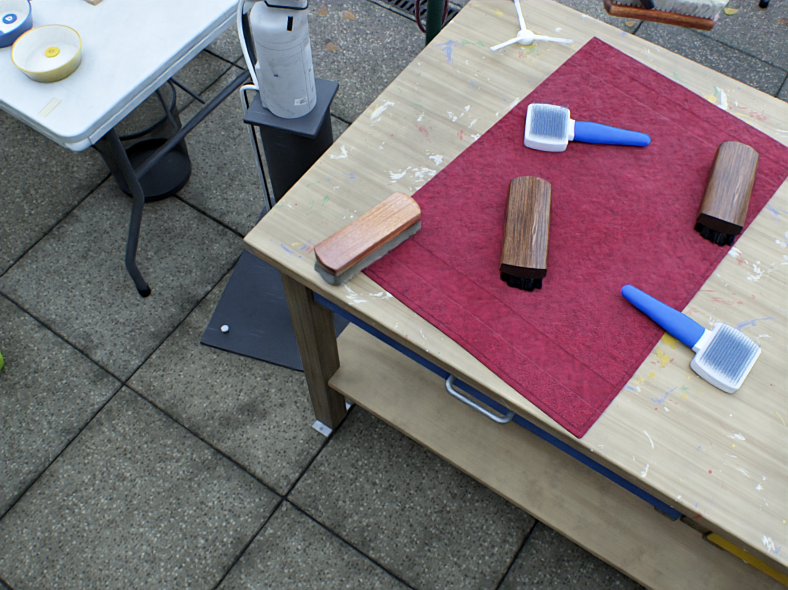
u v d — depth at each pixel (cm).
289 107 132.6
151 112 227.6
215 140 221.8
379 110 124.7
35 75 128.4
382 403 150.9
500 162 118.4
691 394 99.0
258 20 118.6
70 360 185.4
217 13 140.1
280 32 118.3
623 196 115.1
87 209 209.0
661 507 104.9
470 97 126.2
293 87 128.7
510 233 106.5
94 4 141.1
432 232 111.6
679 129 122.1
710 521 90.8
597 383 99.4
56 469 171.4
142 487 169.4
